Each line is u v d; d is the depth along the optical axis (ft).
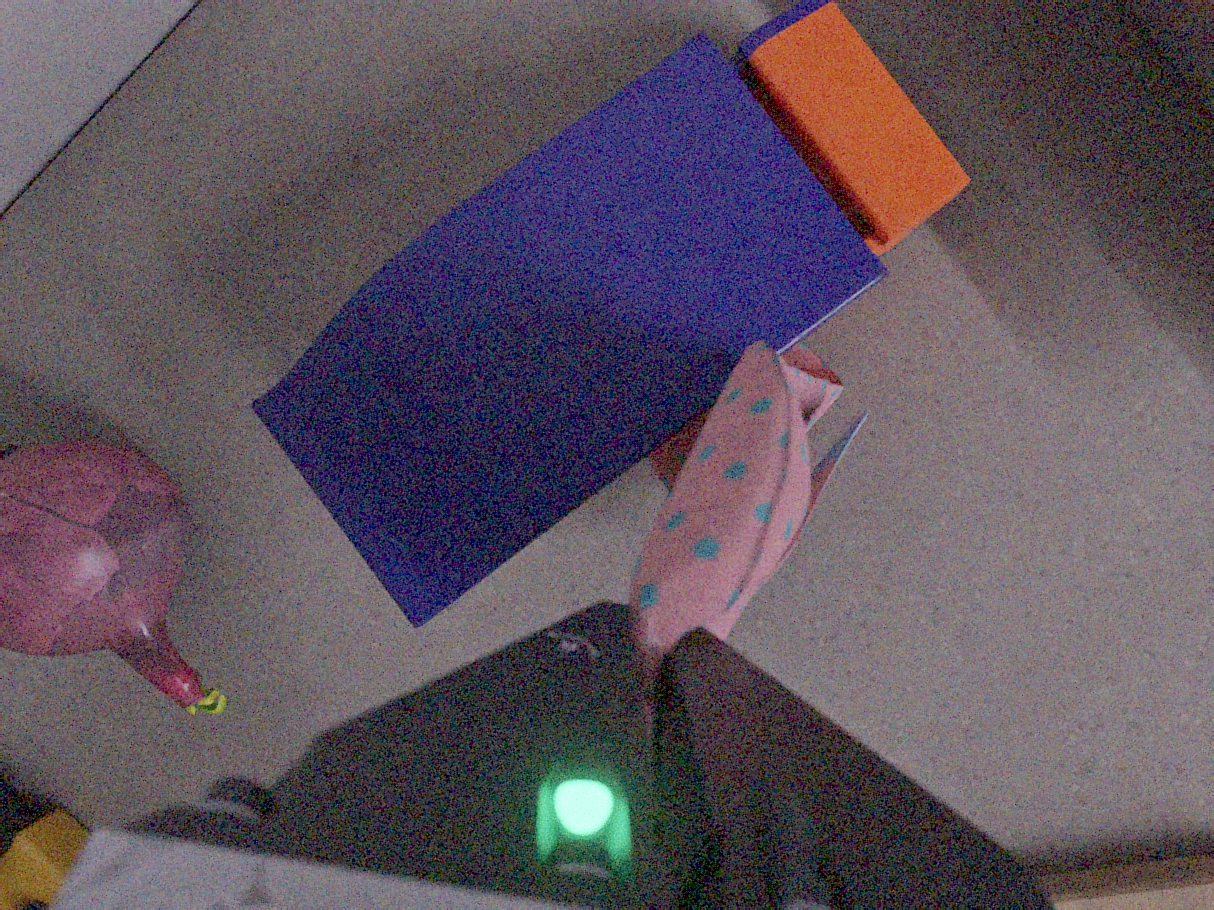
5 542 0.946
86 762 1.245
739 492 0.450
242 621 1.162
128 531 0.995
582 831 0.284
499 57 0.996
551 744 0.307
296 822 0.242
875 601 0.985
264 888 0.215
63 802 1.263
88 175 1.126
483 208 0.731
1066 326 0.908
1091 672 0.946
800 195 0.743
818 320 0.737
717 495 0.452
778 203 0.742
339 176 1.054
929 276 0.930
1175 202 0.873
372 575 1.113
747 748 0.334
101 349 1.154
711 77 0.746
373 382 0.767
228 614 1.165
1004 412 0.931
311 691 1.153
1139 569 0.923
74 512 0.968
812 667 1.009
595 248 0.732
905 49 0.907
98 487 0.989
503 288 0.729
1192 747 0.934
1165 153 0.870
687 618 0.409
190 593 1.173
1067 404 0.918
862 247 0.742
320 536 1.121
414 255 0.733
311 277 1.079
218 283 1.106
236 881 0.215
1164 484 0.908
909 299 0.937
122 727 1.225
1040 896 0.286
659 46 0.958
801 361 0.932
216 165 1.086
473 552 0.775
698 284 0.735
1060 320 0.909
